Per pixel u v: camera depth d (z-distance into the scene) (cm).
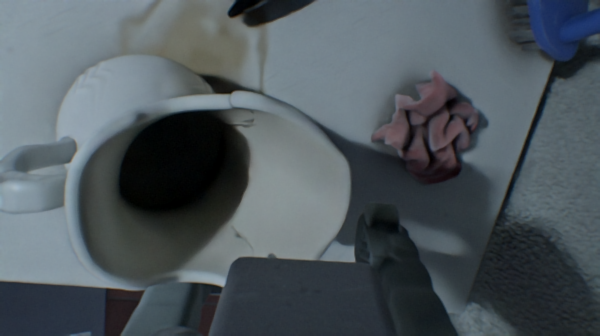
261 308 7.1
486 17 35.2
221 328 6.6
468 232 40.4
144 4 23.0
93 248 10.4
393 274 15.0
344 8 28.8
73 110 18.3
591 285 38.5
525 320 42.7
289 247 12.6
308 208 12.9
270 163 13.6
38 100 21.7
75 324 106.1
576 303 39.2
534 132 46.4
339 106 30.3
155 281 11.7
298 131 11.3
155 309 12.3
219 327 6.7
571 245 40.7
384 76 31.6
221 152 21.9
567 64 45.1
